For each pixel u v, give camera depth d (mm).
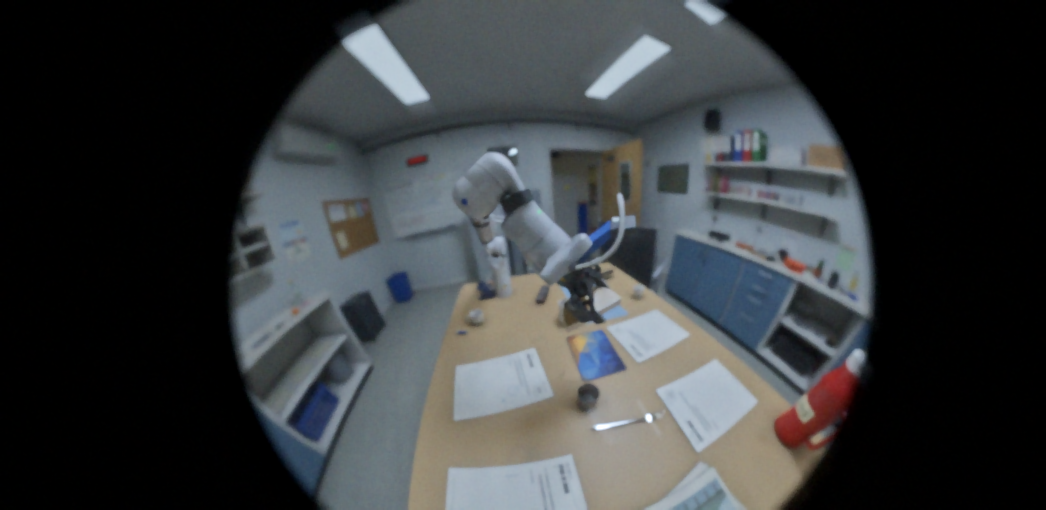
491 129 2121
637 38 660
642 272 1525
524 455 324
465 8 370
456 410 418
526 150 2395
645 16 435
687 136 1757
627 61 949
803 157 572
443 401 443
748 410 299
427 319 2067
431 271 2817
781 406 258
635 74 1144
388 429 820
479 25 537
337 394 851
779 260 984
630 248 1478
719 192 1494
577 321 353
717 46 462
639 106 1828
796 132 553
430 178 2187
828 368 433
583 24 597
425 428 358
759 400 309
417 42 515
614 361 565
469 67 978
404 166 1989
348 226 1556
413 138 1846
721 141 1197
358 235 1756
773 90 530
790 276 762
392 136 1716
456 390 479
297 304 727
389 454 669
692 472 224
